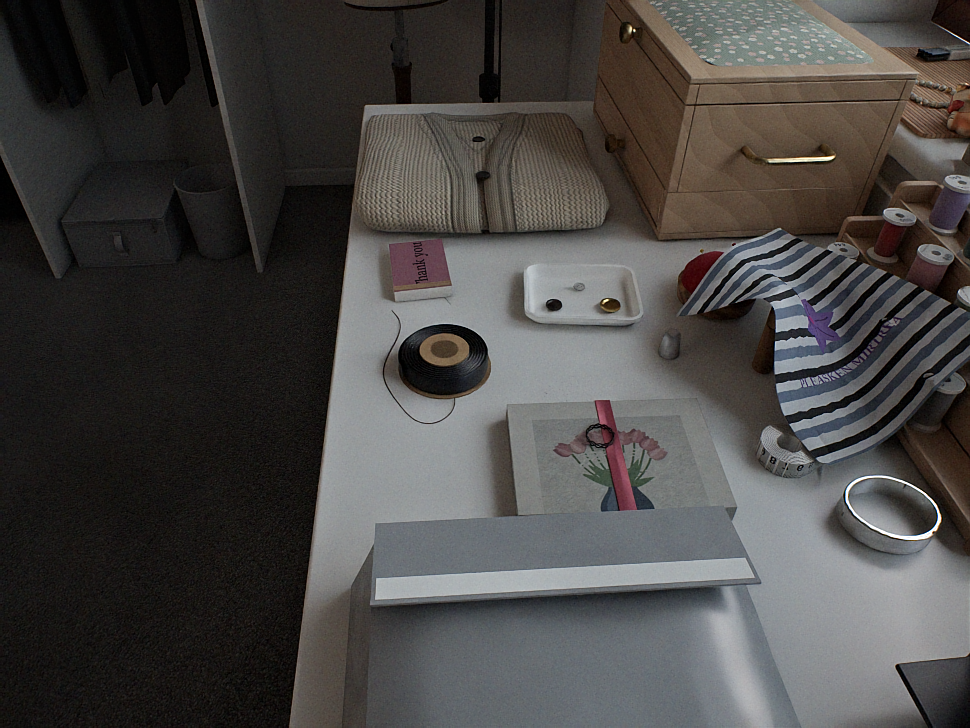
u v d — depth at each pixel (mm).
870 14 1023
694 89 669
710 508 438
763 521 506
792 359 563
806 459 529
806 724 403
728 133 701
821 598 462
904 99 697
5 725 1258
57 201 2258
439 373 591
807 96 683
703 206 752
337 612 451
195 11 1956
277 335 2067
